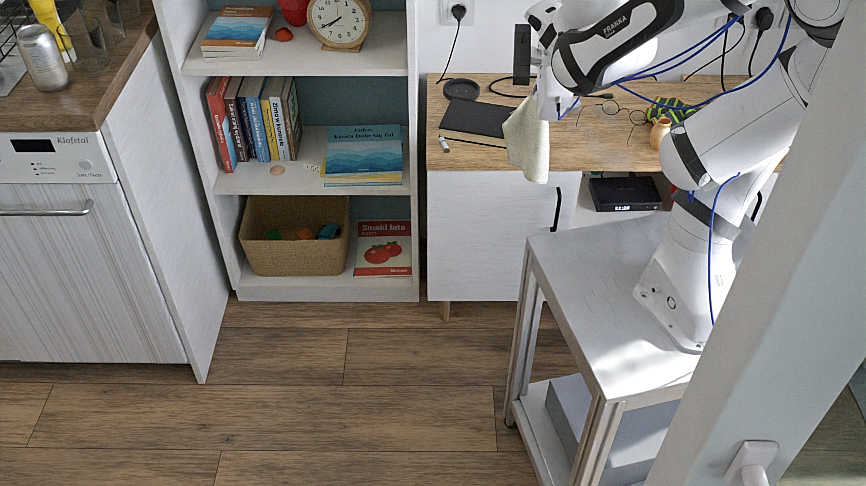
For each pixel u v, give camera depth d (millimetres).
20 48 1264
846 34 406
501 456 1778
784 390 555
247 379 1943
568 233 1410
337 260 2045
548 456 1614
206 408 1876
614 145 1682
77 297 1672
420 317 2104
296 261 2043
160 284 1654
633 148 1674
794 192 465
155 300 1678
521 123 1448
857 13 395
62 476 1732
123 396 1901
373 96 1964
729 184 1121
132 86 1453
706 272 1185
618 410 1165
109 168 1400
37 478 1727
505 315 2110
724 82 1888
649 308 1257
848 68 403
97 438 1809
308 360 1990
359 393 1912
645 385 1151
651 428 1552
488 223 1760
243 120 1836
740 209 1116
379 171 1831
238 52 1591
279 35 1658
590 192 1880
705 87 1870
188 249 1800
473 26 1827
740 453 610
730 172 1012
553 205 1718
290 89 1825
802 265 460
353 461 1767
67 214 1432
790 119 921
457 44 1862
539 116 1278
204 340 1929
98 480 1725
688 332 1205
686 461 659
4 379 1937
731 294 566
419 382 1938
